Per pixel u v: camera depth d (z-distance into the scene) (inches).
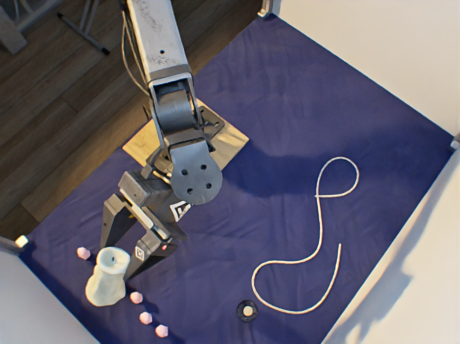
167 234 19.79
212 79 37.83
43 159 71.09
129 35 23.37
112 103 75.55
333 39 37.73
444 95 33.38
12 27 74.95
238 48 39.21
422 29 30.01
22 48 79.90
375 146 35.64
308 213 33.26
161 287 30.84
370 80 38.20
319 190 34.02
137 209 20.42
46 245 31.79
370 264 31.82
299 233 32.63
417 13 29.25
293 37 39.86
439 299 16.37
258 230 32.65
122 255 22.15
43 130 73.20
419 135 36.15
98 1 76.92
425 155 35.43
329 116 36.65
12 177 69.71
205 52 80.28
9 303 22.18
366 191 34.07
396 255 28.30
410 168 34.94
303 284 31.15
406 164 35.07
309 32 39.34
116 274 21.57
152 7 21.42
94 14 78.29
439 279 17.93
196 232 32.48
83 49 80.02
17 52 79.52
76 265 31.28
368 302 26.06
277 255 31.94
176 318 30.03
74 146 72.15
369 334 21.23
